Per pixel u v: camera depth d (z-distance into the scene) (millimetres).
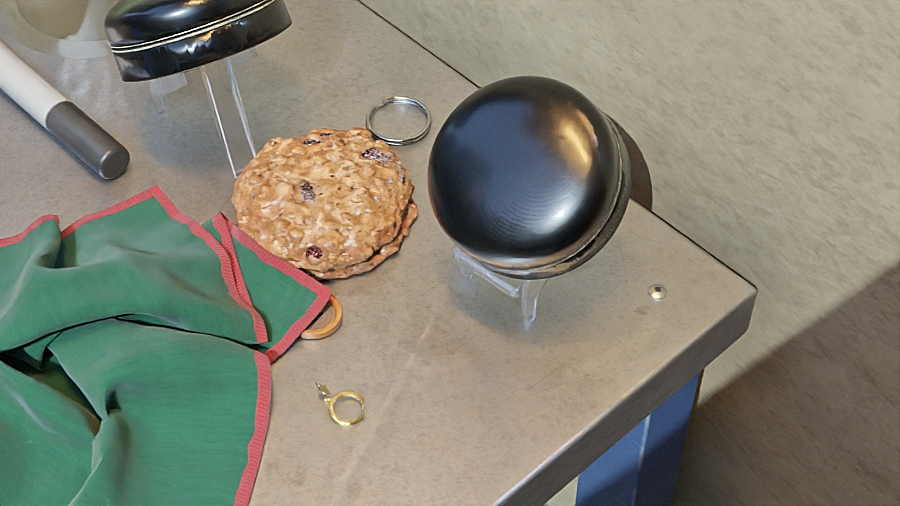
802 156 582
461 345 597
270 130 677
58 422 551
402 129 677
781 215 611
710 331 604
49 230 615
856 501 680
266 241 613
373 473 558
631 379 586
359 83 697
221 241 623
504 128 563
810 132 571
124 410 566
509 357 593
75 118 658
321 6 733
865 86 536
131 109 686
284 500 550
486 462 561
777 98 575
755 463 728
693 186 645
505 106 566
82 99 690
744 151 607
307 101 689
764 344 669
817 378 652
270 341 595
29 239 622
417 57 709
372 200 618
